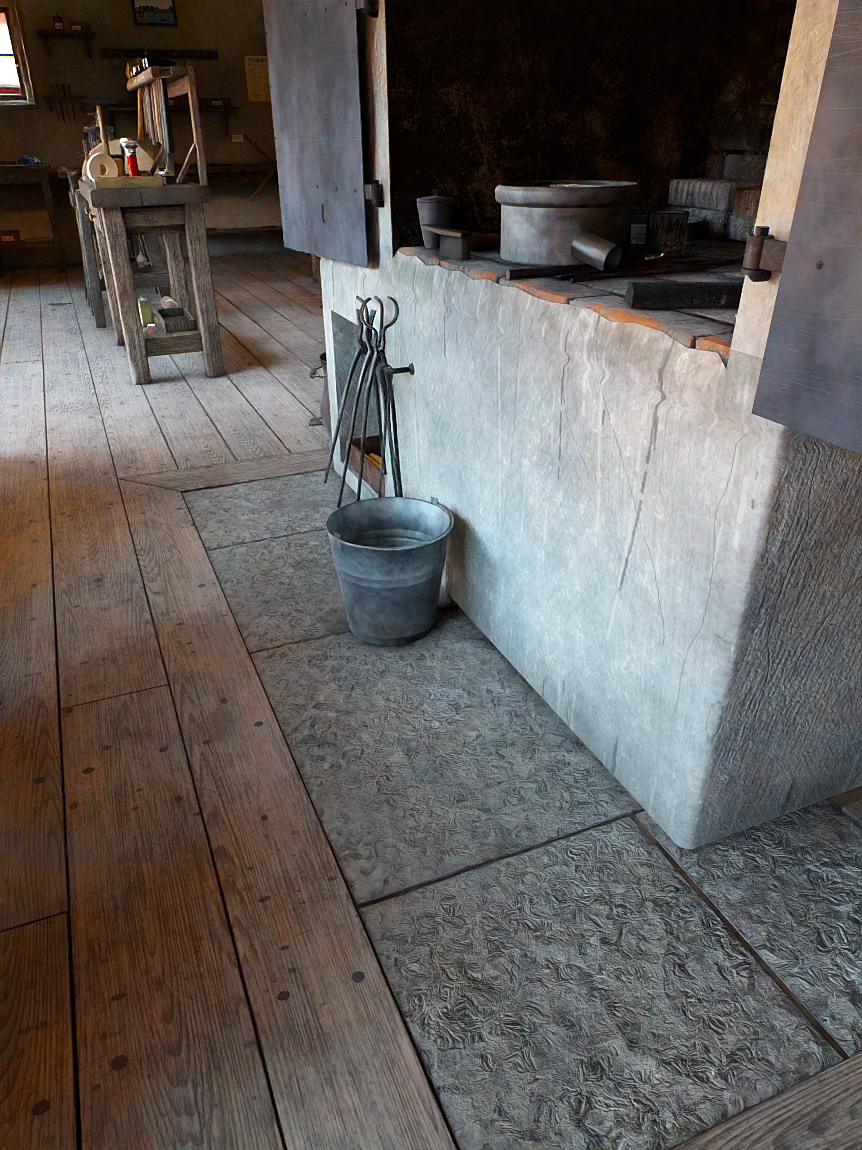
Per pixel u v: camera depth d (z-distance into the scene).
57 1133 0.994
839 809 1.462
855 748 1.424
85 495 2.765
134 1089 1.038
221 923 1.255
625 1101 1.017
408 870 1.342
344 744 1.620
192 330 4.072
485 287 1.634
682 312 1.278
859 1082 1.033
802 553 1.117
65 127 7.286
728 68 2.125
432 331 1.900
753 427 1.041
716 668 1.197
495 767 1.555
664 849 1.387
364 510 2.008
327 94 2.070
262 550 2.385
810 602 1.177
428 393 1.993
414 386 2.068
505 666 1.849
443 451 1.980
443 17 1.857
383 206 2.024
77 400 3.767
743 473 1.071
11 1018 1.125
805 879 1.317
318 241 2.326
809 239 0.883
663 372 1.179
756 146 2.083
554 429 1.488
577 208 1.621
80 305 5.903
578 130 2.090
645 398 1.231
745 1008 1.123
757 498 1.057
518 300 1.524
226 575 2.252
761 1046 1.076
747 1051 1.072
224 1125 0.999
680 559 1.225
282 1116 1.007
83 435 3.323
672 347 1.160
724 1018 1.111
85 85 7.212
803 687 1.275
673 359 1.159
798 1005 1.137
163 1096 1.030
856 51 0.793
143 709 1.727
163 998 1.148
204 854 1.376
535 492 1.598
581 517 1.460
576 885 1.311
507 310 1.561
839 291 0.869
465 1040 1.089
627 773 1.483
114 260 3.718
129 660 1.890
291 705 1.733
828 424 0.920
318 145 2.181
